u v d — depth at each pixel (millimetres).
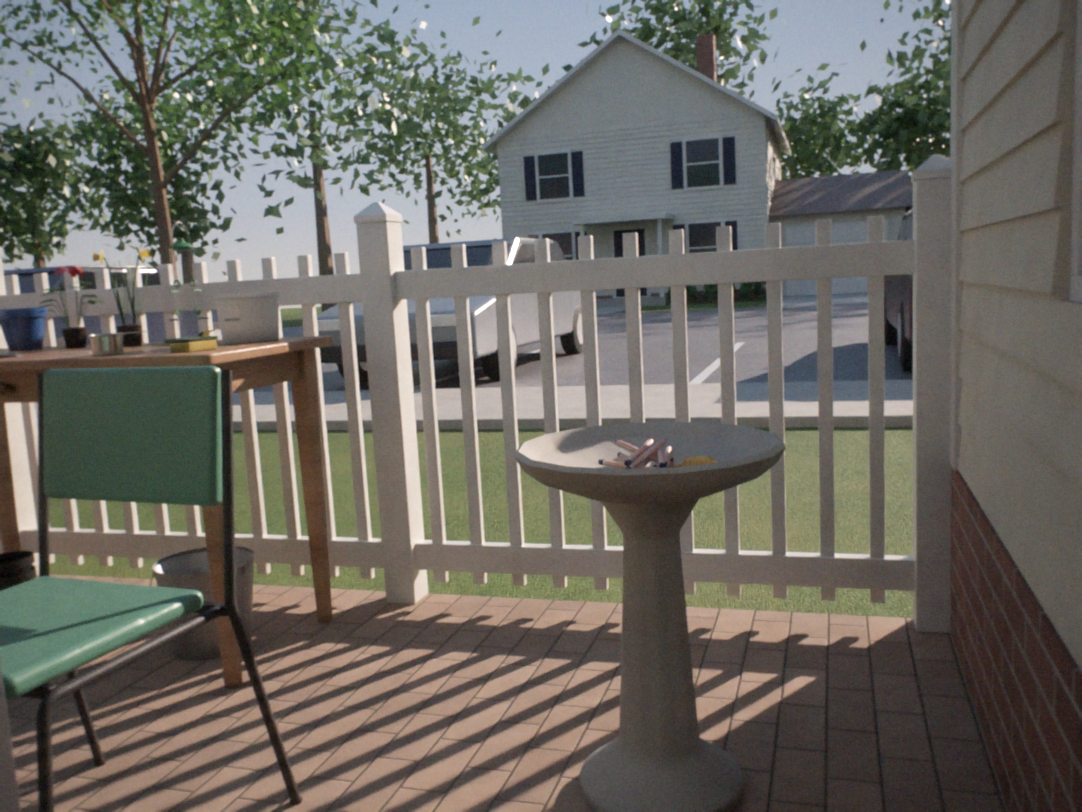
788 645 2417
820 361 2465
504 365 2724
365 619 2777
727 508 2595
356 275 2811
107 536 3233
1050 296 1335
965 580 2142
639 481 1467
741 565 2599
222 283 2951
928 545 2417
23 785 1923
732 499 2587
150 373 1705
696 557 2633
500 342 2717
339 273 2836
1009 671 1610
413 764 1921
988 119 1830
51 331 3196
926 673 2210
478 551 2828
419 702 2205
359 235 2756
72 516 3277
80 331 2783
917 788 1733
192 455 1669
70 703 2306
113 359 2226
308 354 2654
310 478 2696
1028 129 1429
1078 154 1225
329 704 2221
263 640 2654
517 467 2761
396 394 2797
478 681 2303
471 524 2830
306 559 3011
